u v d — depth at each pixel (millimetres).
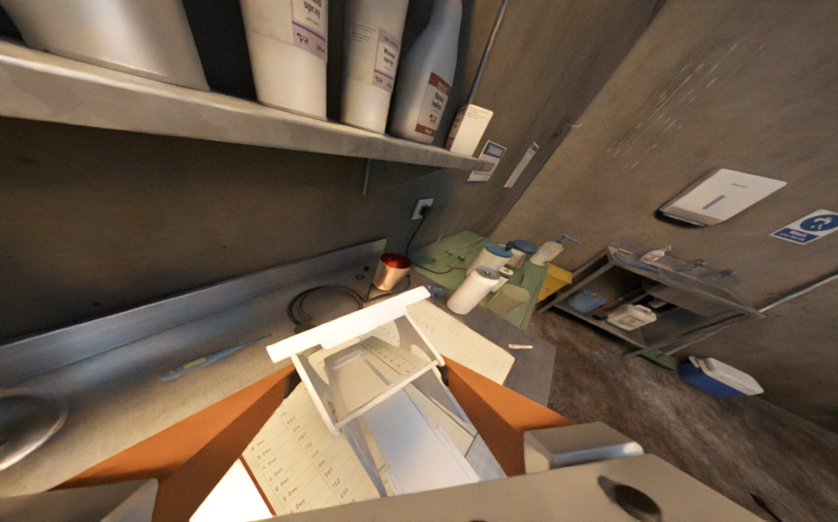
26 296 215
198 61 129
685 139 1276
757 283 1408
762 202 1241
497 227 2167
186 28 118
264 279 406
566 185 1693
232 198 287
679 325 1754
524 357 461
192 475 55
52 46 98
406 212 650
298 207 369
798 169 1129
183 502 52
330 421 95
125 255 248
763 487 1108
